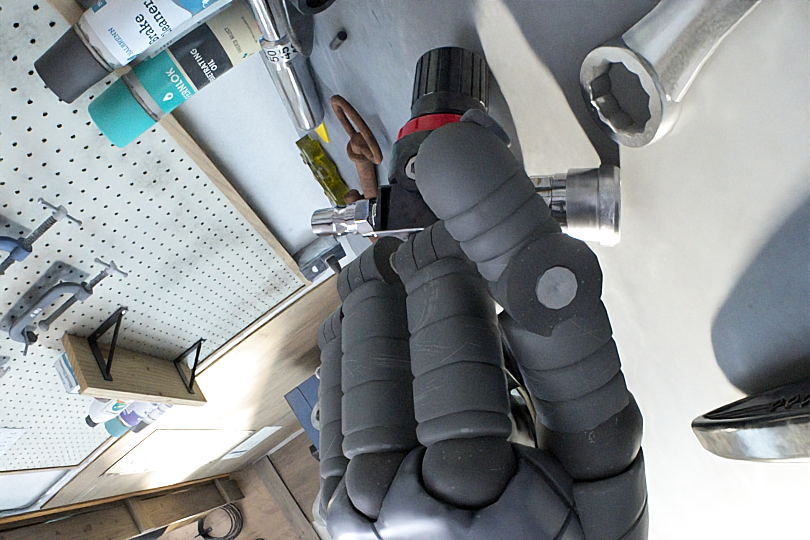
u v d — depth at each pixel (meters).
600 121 0.097
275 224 0.878
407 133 0.129
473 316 0.079
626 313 0.163
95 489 1.545
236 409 1.834
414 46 0.165
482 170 0.057
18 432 0.827
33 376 0.718
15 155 0.360
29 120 0.338
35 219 0.454
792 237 0.071
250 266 0.920
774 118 0.058
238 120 0.570
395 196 0.138
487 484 0.071
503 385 0.078
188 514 2.401
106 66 0.283
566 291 0.064
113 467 1.462
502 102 0.143
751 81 0.057
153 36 0.286
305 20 0.227
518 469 0.074
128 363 0.852
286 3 0.203
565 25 0.090
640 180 0.109
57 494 1.324
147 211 0.589
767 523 0.136
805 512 0.110
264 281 1.016
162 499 2.254
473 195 0.059
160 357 1.009
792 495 0.114
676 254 0.114
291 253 1.025
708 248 0.100
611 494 0.077
